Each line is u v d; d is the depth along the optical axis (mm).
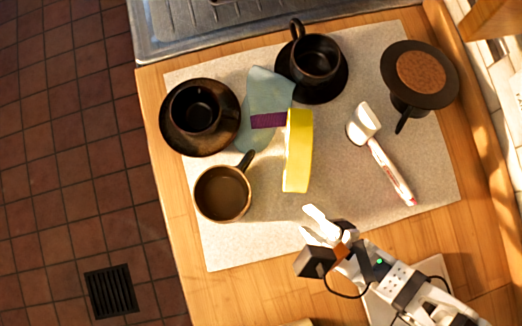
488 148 729
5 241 1608
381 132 771
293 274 732
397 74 690
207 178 732
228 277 730
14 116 1700
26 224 1622
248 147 761
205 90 721
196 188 702
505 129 687
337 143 766
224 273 731
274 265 734
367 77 789
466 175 764
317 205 653
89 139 1686
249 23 811
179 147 747
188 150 747
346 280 731
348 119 772
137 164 1671
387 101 777
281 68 784
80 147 1680
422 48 718
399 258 737
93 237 1620
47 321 1556
